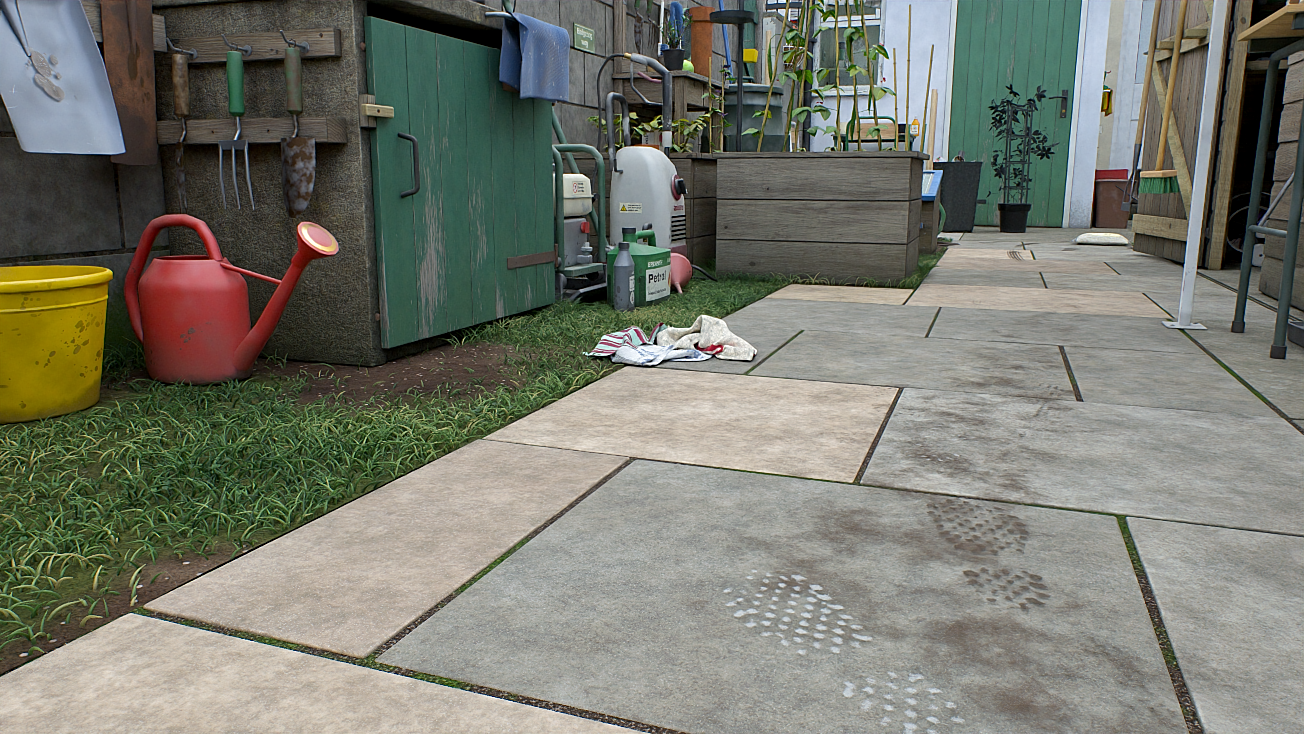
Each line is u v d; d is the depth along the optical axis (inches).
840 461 48.34
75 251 69.40
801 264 130.89
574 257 109.96
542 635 29.86
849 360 75.23
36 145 57.65
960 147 289.43
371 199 70.02
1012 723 25.10
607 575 34.39
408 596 32.48
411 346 76.84
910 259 132.04
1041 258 172.72
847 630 30.25
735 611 31.56
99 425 54.94
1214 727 24.82
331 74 68.21
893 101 294.29
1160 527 39.11
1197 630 30.17
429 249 76.29
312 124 67.00
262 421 56.15
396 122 70.98
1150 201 173.57
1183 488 44.11
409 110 72.44
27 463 47.66
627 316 95.83
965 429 54.41
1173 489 43.96
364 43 68.01
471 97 80.66
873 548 36.98
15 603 31.95
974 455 49.29
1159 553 36.38
